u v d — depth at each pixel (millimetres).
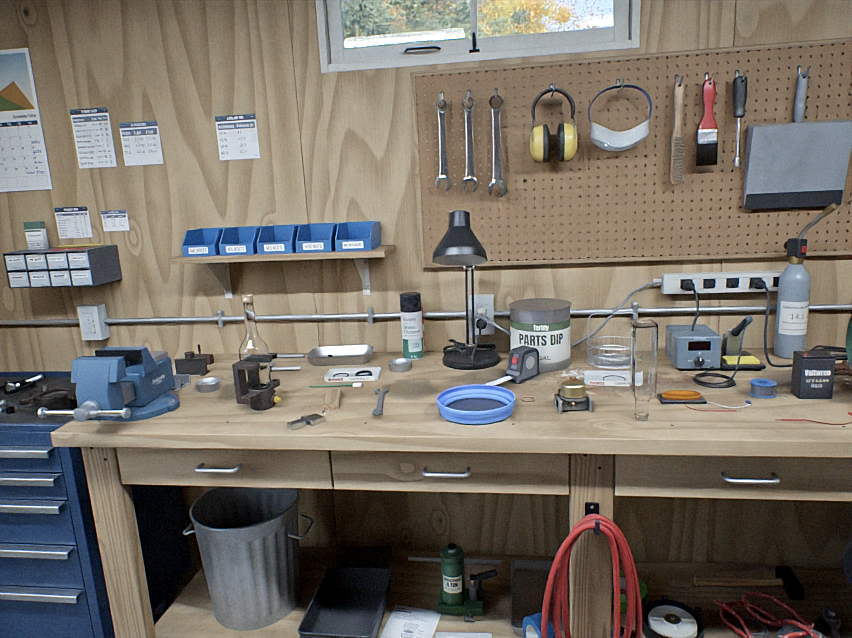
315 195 1894
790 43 1606
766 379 1452
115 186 1979
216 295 2013
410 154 1827
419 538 2104
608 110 1725
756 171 1649
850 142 1593
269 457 1423
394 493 2080
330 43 1816
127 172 1963
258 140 1882
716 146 1646
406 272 1907
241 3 1801
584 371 1673
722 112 1664
